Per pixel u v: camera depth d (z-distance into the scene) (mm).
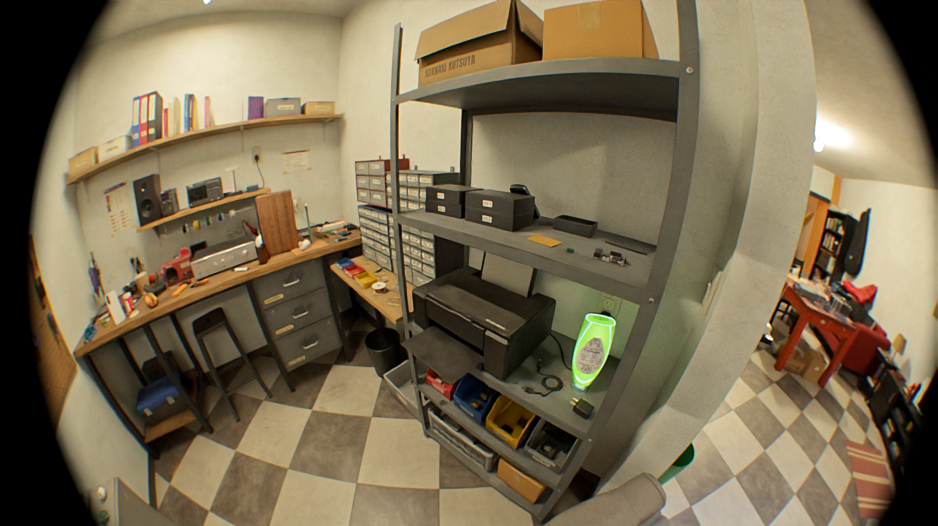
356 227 1717
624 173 643
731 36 306
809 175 236
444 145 1040
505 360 676
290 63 1189
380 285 1135
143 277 625
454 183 1017
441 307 794
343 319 2225
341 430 1228
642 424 759
